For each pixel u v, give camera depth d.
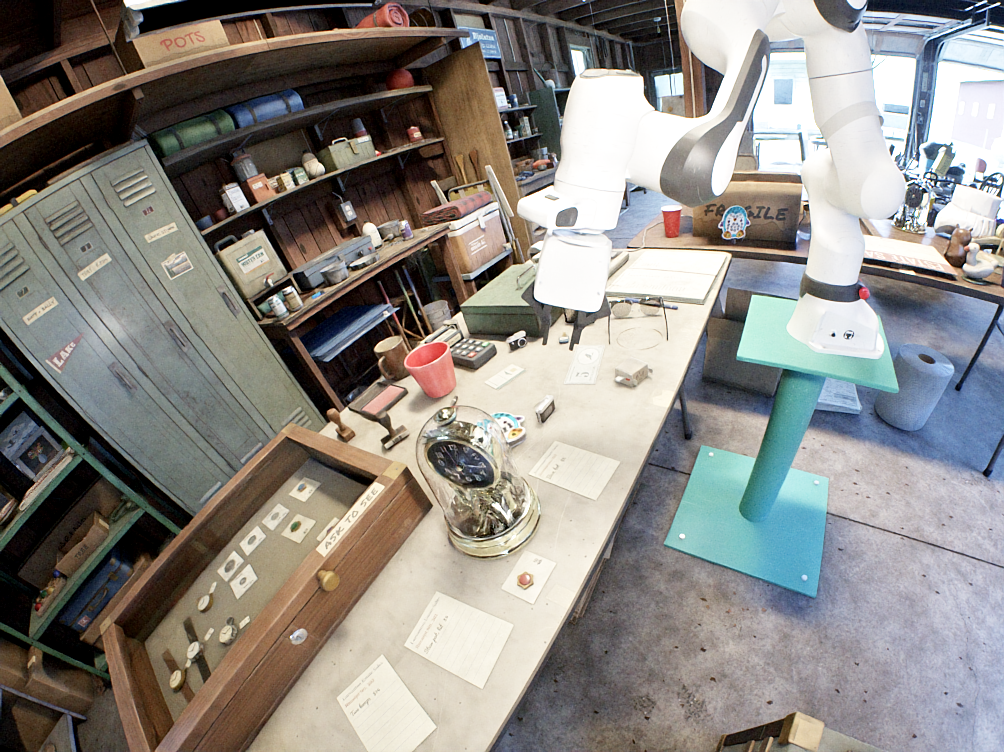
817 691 0.791
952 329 1.517
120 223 0.999
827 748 0.391
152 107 1.026
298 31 1.470
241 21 1.204
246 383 1.685
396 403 0.865
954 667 0.662
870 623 0.846
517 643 0.423
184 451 1.507
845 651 0.827
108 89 0.689
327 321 2.309
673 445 1.516
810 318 0.645
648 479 1.434
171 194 1.116
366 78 1.909
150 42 0.710
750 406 1.549
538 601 0.453
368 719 0.394
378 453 0.749
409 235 2.139
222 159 1.537
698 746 0.807
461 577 0.504
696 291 0.866
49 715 1.069
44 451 1.158
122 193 0.957
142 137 1.108
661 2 2.805
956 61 2.057
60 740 1.009
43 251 0.797
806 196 3.795
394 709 0.397
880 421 1.286
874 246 0.861
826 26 0.257
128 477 1.651
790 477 1.243
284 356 2.175
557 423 0.670
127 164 0.923
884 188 0.373
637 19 3.383
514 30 2.760
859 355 0.612
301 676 0.452
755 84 0.280
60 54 0.622
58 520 1.262
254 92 1.414
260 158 1.696
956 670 0.655
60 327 0.939
